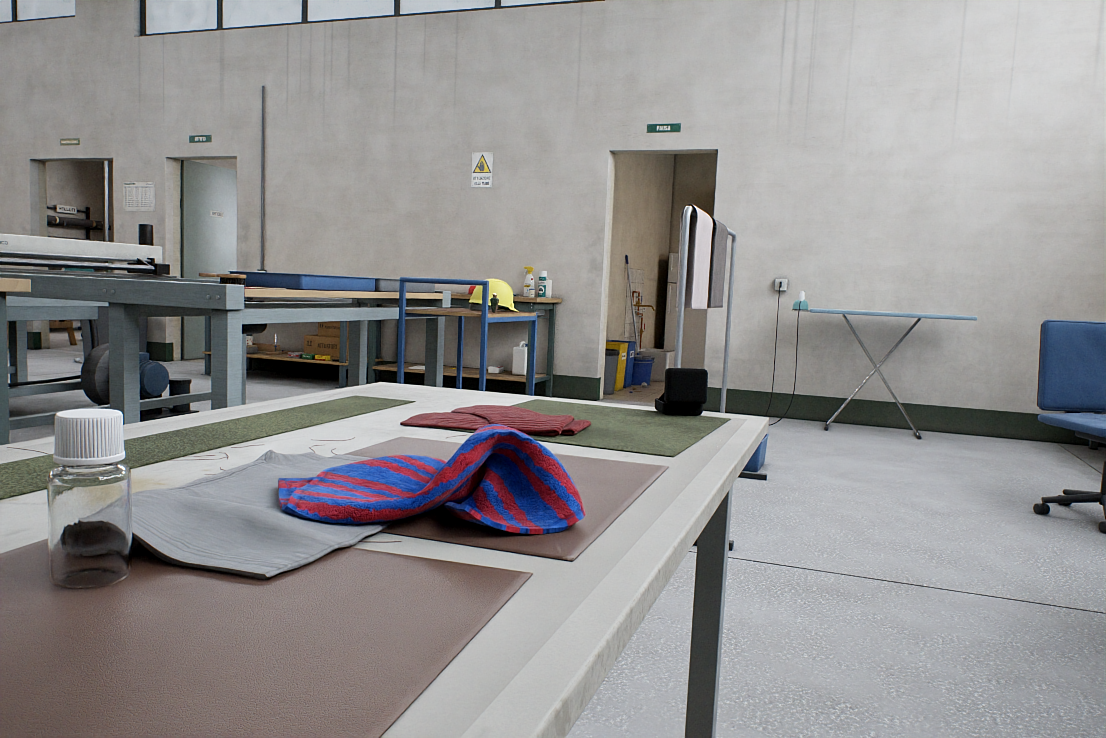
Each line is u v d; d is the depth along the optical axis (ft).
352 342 16.359
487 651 1.275
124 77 28.006
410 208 24.755
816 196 20.850
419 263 24.808
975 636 7.767
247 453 2.619
